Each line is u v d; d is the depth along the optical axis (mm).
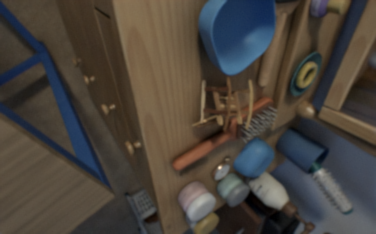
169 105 321
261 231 794
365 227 617
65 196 309
